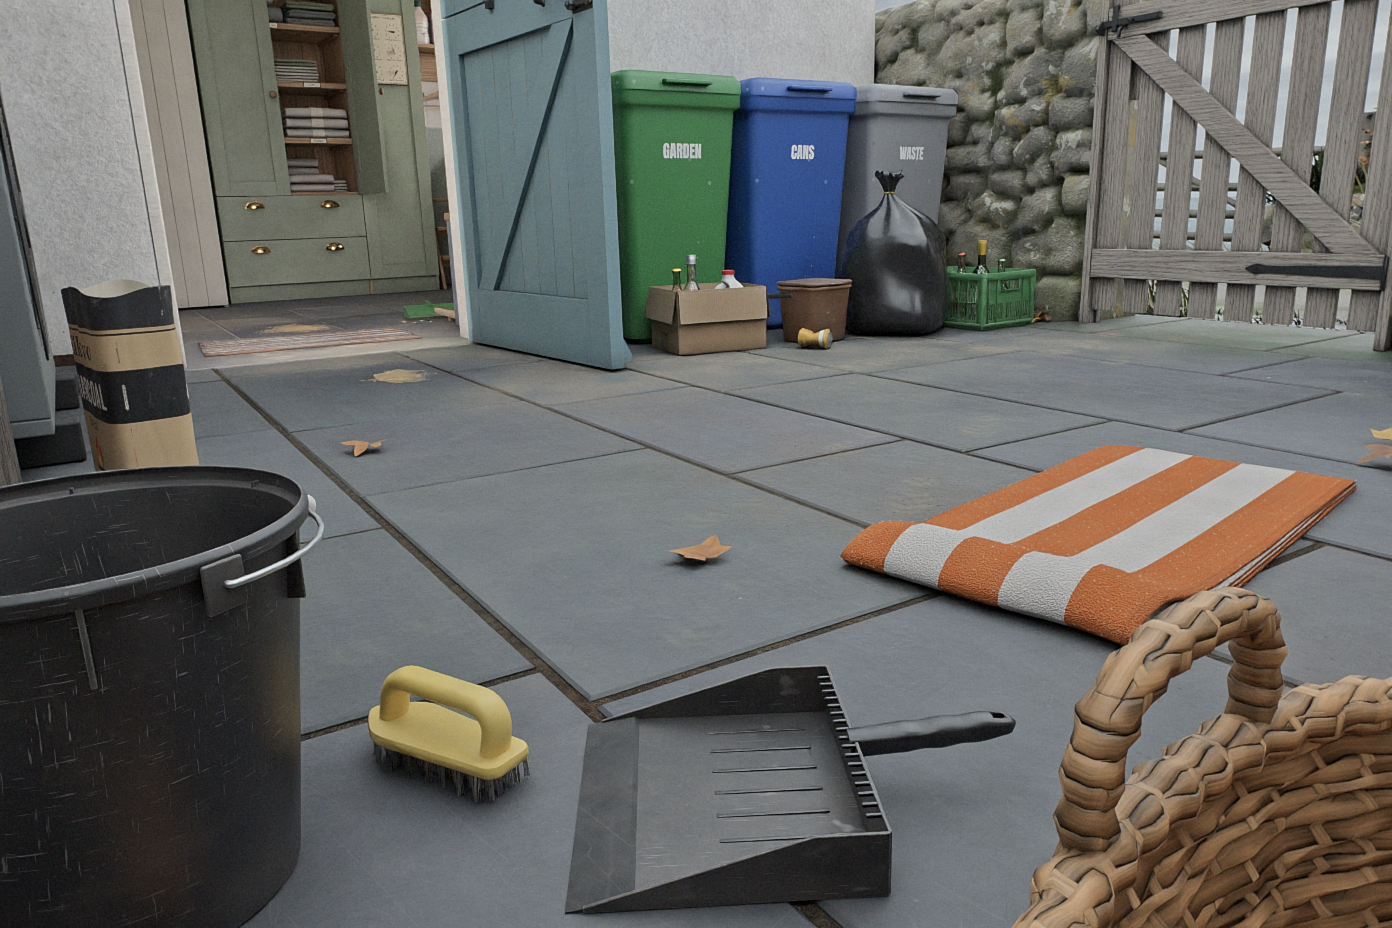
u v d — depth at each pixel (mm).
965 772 786
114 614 521
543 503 1547
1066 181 3574
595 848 698
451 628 1087
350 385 2700
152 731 553
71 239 2826
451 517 1487
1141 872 276
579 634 1063
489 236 3282
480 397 2469
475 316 3436
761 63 3968
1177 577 1117
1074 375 2548
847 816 727
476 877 677
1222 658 977
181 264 5116
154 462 1432
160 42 4875
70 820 544
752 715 875
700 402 2327
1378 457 1684
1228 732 306
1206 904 306
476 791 759
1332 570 1188
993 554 1123
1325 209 2861
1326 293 2913
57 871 551
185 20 4914
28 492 713
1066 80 3517
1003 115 3761
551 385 2613
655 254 3276
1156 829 267
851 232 3433
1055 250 3693
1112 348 2990
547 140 2878
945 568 1133
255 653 602
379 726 809
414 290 6031
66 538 725
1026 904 636
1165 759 291
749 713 877
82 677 521
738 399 2350
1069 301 3652
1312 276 2918
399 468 1790
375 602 1167
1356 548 1261
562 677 973
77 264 2846
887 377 2597
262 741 622
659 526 1418
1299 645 992
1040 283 3747
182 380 1447
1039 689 917
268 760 631
